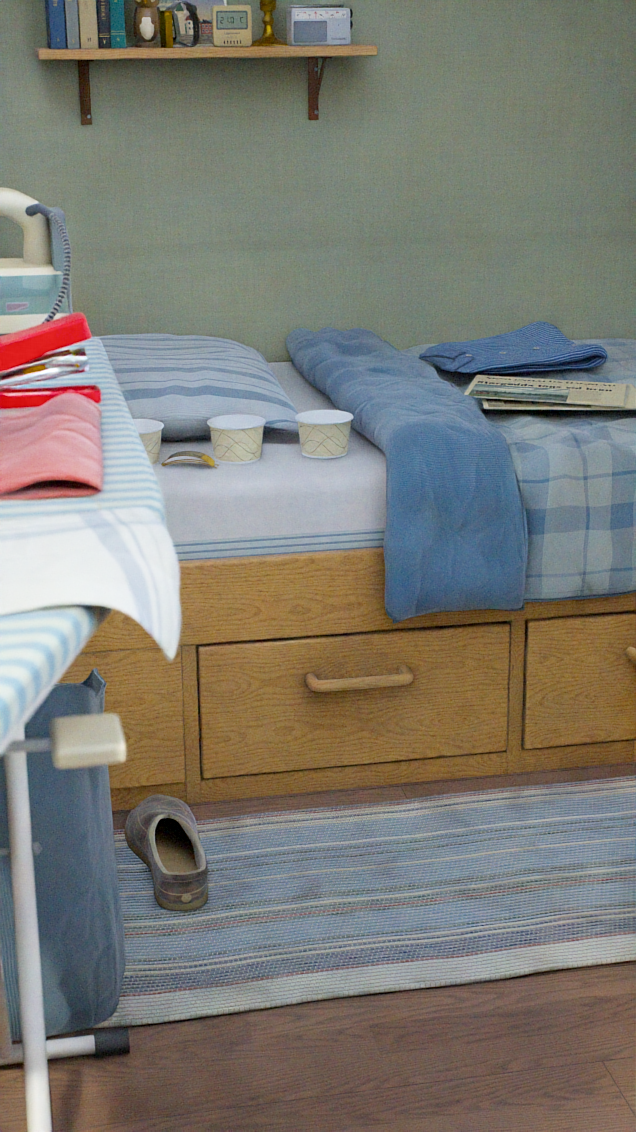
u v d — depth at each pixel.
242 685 2.616
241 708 2.628
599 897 2.373
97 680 2.021
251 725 2.640
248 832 2.561
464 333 3.509
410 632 2.646
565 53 3.372
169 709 2.608
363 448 2.715
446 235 3.438
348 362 2.979
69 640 0.913
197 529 2.551
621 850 2.504
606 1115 1.917
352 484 2.581
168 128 3.268
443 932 2.285
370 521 2.601
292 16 3.144
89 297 3.337
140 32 3.106
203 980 2.174
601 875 2.432
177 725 2.619
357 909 2.346
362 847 2.518
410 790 2.710
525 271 3.494
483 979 2.174
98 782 1.997
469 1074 1.991
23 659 0.862
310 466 2.625
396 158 3.371
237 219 3.346
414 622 2.641
